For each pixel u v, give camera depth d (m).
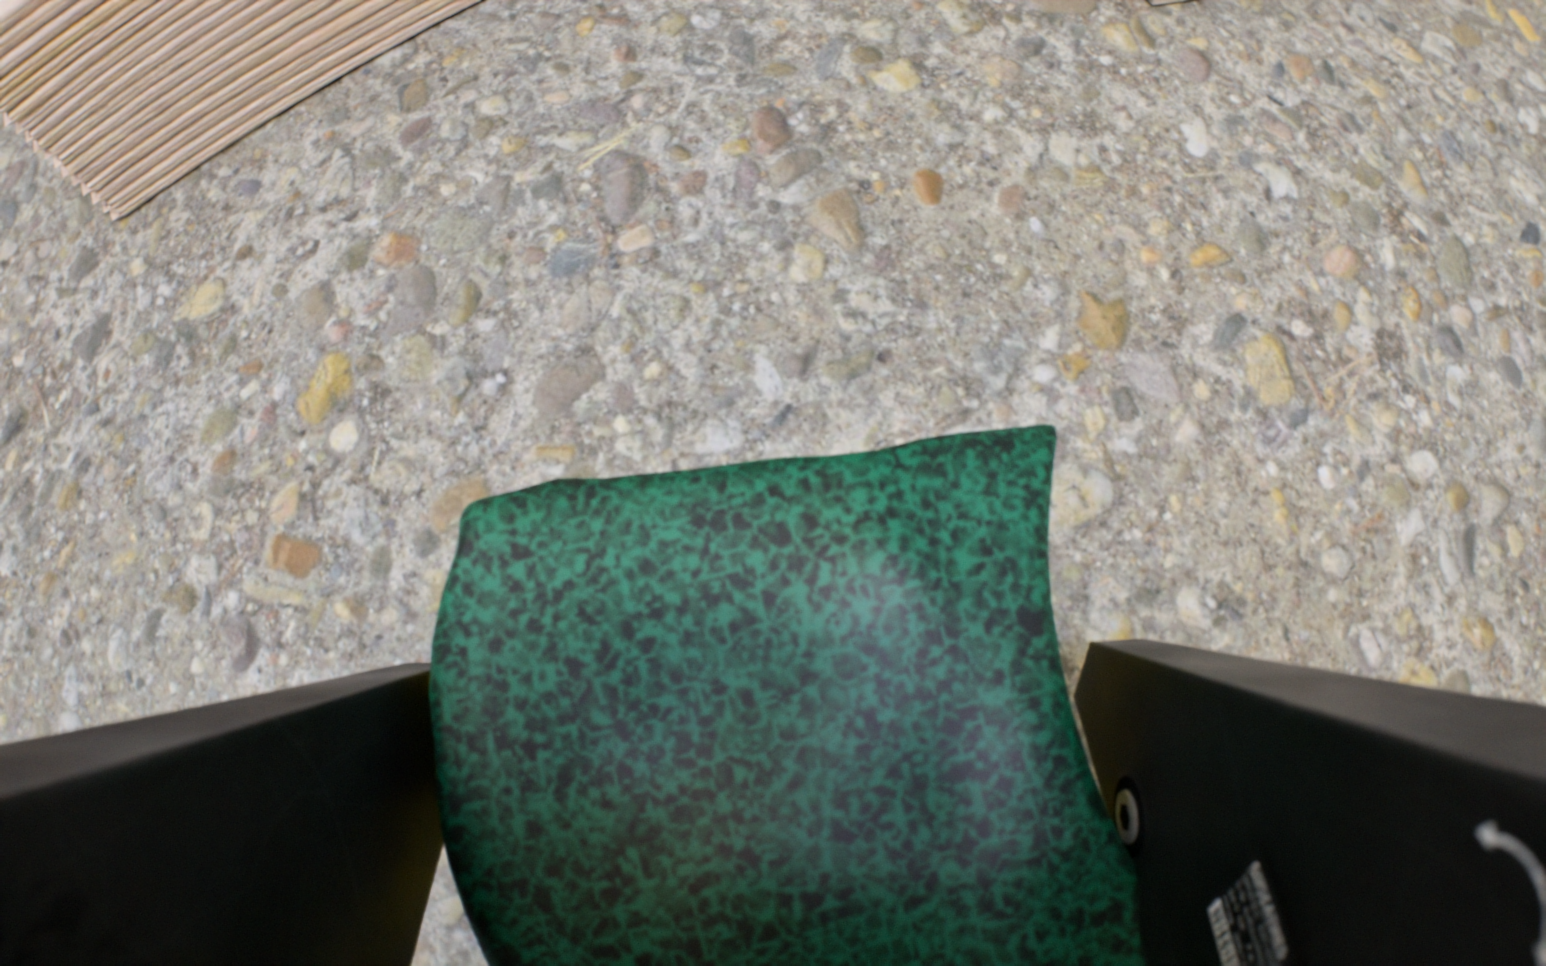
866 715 0.079
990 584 0.082
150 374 0.125
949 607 0.081
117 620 0.113
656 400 0.118
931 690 0.079
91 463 0.121
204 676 0.110
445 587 0.086
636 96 0.134
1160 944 0.067
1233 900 0.054
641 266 0.124
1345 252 0.119
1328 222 0.121
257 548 0.115
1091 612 0.105
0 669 0.111
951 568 0.082
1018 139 0.128
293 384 0.122
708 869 0.075
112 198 0.131
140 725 0.053
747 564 0.084
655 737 0.080
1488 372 0.111
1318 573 0.105
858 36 0.136
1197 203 0.123
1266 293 0.117
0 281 0.135
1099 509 0.109
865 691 0.080
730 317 0.121
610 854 0.076
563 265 0.125
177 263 0.131
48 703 0.109
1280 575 0.105
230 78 0.127
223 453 0.120
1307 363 0.114
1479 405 0.110
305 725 0.063
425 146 0.134
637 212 0.127
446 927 0.098
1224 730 0.058
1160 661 0.071
